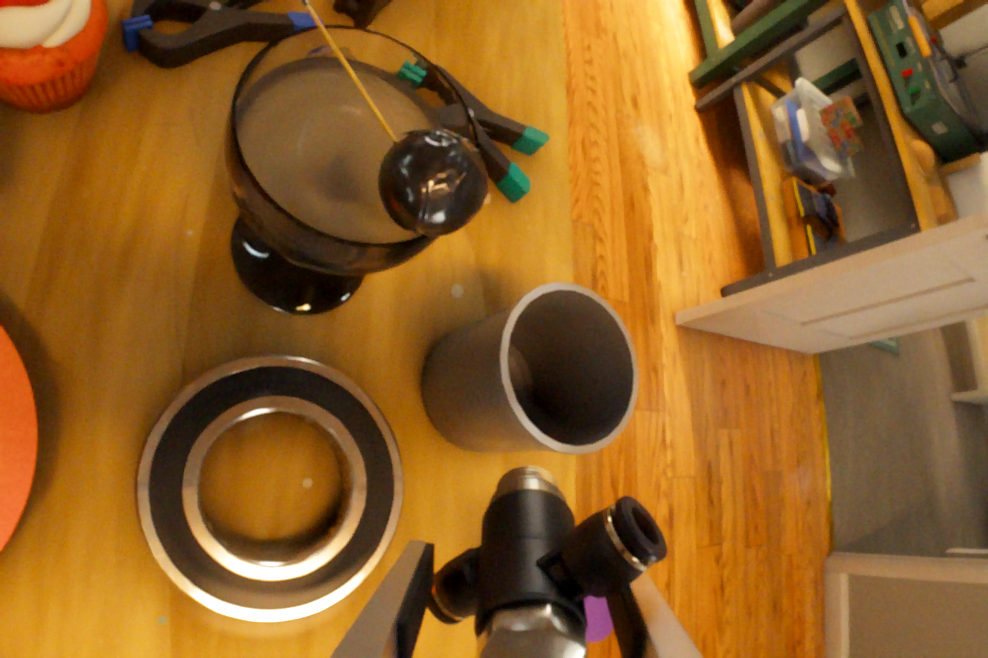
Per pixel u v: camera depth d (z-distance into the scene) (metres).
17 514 0.171
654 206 1.804
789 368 2.012
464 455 0.301
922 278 1.245
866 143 1.995
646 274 1.693
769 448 1.822
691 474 1.582
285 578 0.216
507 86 0.393
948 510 2.697
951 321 1.587
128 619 0.197
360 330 0.289
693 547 1.516
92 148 0.236
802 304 1.497
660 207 1.820
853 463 2.138
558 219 0.384
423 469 0.287
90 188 0.232
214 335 0.249
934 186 1.389
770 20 1.799
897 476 2.368
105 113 0.242
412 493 0.280
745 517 1.670
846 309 1.533
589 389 0.280
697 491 1.579
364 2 0.316
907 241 1.069
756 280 1.747
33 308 0.207
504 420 0.230
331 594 0.224
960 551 2.502
